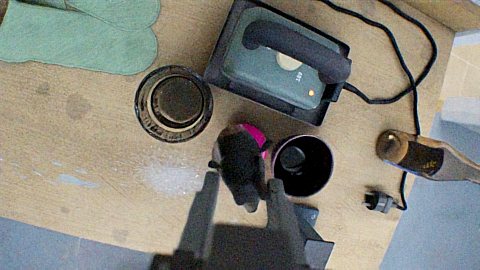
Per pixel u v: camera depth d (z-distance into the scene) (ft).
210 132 1.316
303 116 1.331
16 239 3.999
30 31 1.076
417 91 1.464
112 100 1.218
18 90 1.134
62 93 1.173
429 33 1.392
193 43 1.233
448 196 5.282
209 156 1.335
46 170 1.218
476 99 4.180
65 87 1.171
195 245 0.441
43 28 1.091
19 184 1.205
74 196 1.261
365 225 1.559
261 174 0.712
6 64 1.104
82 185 1.259
